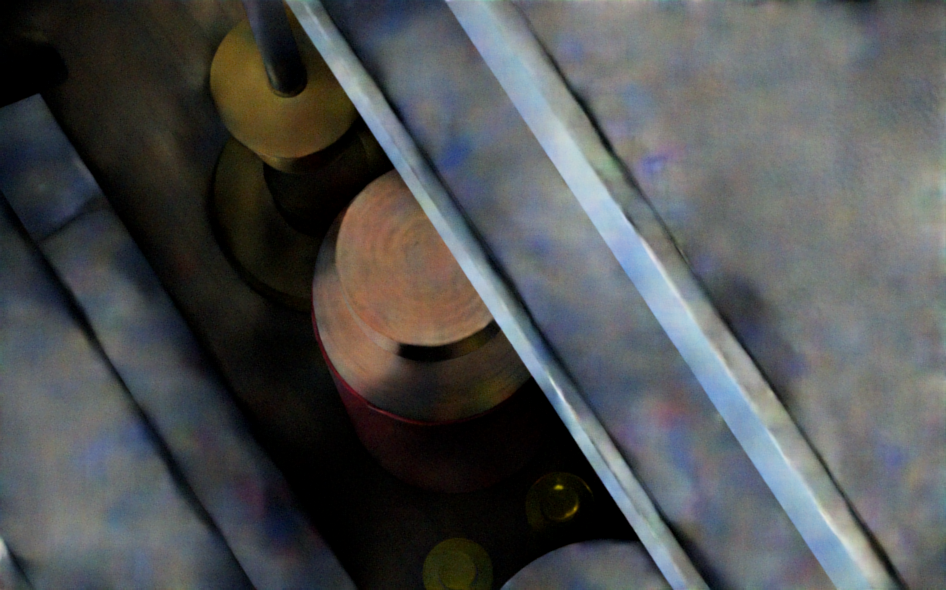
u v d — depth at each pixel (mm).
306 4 574
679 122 373
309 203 989
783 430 359
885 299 370
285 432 1036
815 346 369
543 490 906
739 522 568
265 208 1031
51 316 767
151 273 964
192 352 956
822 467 359
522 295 574
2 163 963
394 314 809
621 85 374
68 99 1053
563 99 365
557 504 895
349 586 947
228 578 760
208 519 786
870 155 372
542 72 366
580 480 906
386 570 1029
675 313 371
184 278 1044
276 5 802
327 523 1032
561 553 856
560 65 374
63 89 1054
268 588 943
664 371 572
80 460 755
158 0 1058
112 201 1048
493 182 577
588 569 848
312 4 574
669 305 371
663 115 373
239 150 1036
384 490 1033
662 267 363
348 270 811
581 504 906
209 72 1054
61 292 782
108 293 957
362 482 1034
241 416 955
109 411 763
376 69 580
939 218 371
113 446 758
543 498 896
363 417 915
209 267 1044
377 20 582
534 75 366
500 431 919
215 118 1052
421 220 812
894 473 367
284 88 879
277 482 950
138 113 1052
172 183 1049
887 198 372
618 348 572
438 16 582
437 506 1032
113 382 775
